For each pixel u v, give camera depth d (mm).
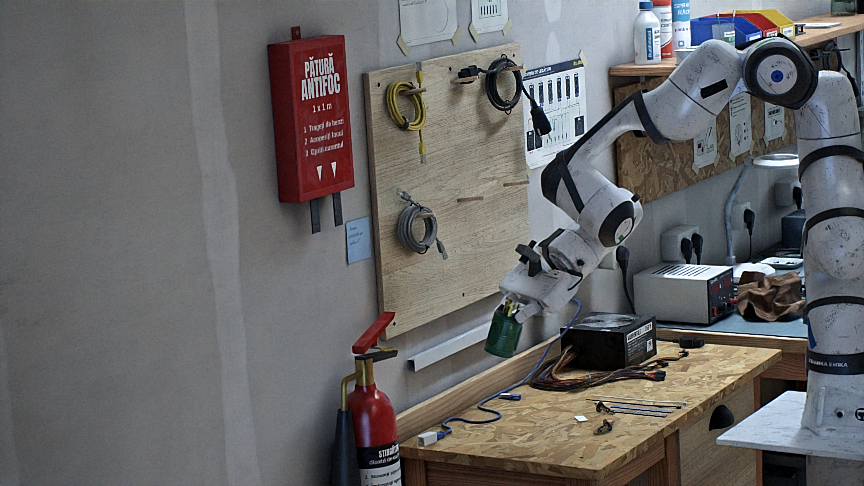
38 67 2676
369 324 3456
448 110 3637
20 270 2663
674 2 4379
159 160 2917
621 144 4304
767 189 5167
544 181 3365
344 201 3367
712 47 3248
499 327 3365
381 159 3438
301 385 3276
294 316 3248
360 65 3392
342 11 3335
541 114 3865
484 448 3451
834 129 3222
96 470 2821
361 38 3391
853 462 3321
